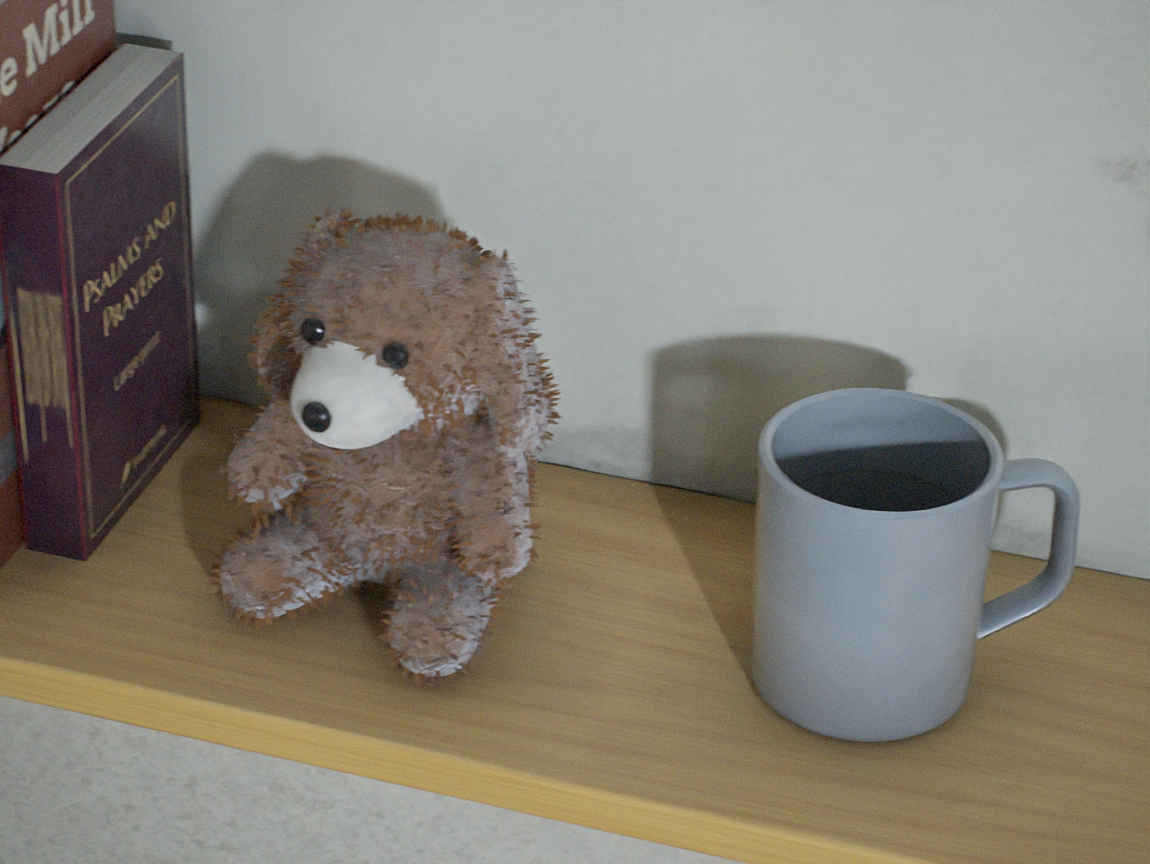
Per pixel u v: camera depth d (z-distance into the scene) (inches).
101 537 44.50
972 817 39.71
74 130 41.87
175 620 42.94
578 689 41.83
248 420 47.51
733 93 42.54
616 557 44.57
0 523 43.59
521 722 41.16
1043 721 41.50
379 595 43.59
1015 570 44.57
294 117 44.98
